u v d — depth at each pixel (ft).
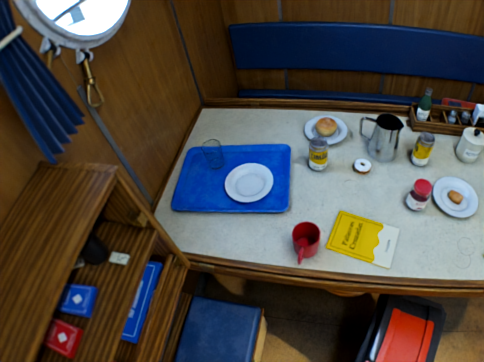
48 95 1.516
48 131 1.545
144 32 2.979
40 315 1.164
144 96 3.163
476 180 3.068
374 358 2.807
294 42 5.188
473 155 3.110
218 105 4.547
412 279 2.535
